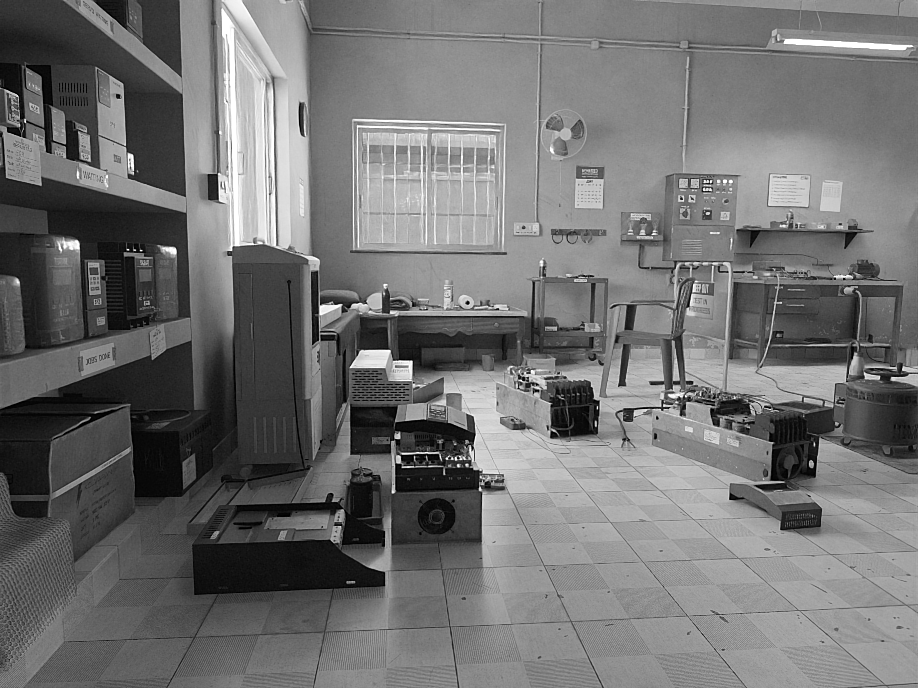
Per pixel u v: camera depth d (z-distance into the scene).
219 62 2.817
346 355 3.890
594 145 6.022
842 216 6.339
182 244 2.401
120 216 2.368
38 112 1.502
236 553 1.713
